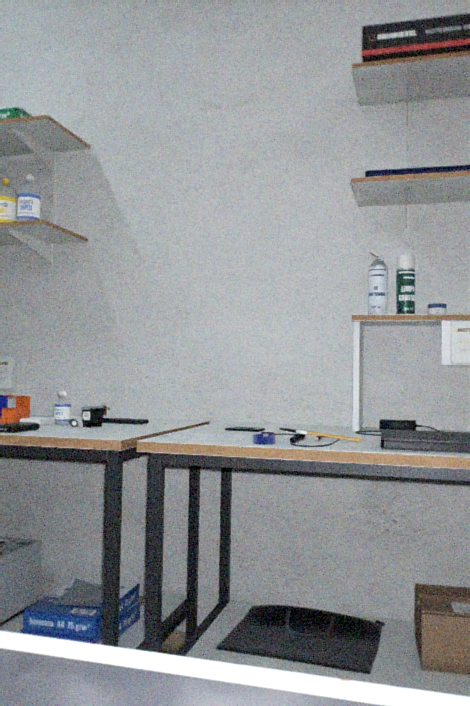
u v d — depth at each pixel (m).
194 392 2.219
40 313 2.391
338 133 2.129
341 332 2.096
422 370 2.024
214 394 2.200
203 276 2.230
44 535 2.344
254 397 2.162
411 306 1.953
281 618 1.920
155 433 1.731
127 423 1.998
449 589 1.812
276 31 2.201
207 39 2.266
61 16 2.426
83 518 2.307
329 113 2.140
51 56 2.429
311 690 0.288
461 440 1.406
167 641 2.195
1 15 2.496
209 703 0.245
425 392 2.019
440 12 2.060
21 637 0.339
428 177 1.774
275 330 2.154
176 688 0.256
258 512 2.141
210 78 2.257
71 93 2.399
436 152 2.044
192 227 2.249
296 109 2.170
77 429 1.782
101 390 2.311
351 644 1.780
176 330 2.247
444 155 2.037
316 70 2.158
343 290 2.101
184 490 2.212
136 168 2.315
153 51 2.319
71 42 2.409
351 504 2.062
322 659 1.678
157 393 2.254
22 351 2.404
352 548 2.055
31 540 2.059
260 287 2.174
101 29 2.379
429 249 2.035
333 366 2.098
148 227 2.293
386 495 2.035
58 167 2.399
